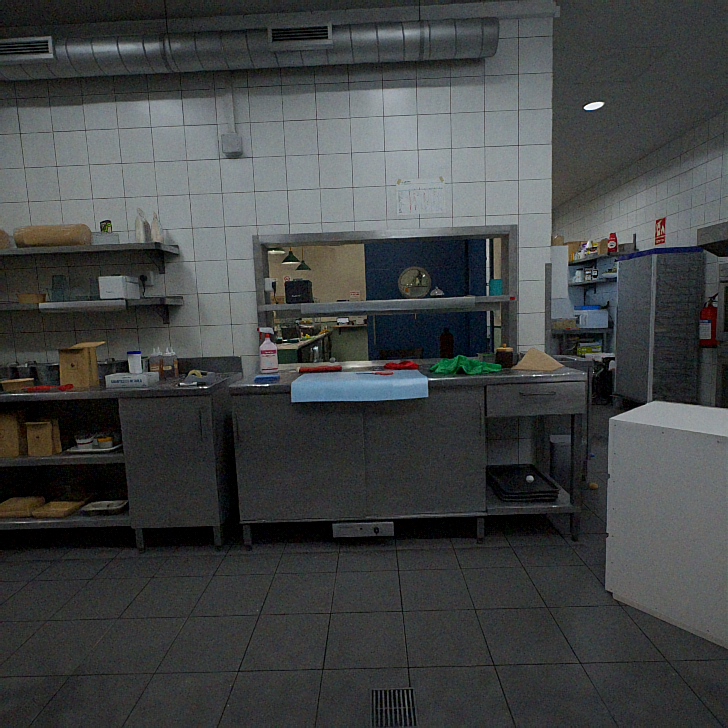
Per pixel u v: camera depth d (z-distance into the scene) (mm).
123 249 2539
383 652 1659
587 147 5104
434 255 4513
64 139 2736
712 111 4259
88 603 2018
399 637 1732
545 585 2020
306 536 2552
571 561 2201
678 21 2867
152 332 2862
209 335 2859
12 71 2502
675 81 3649
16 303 2840
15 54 2434
